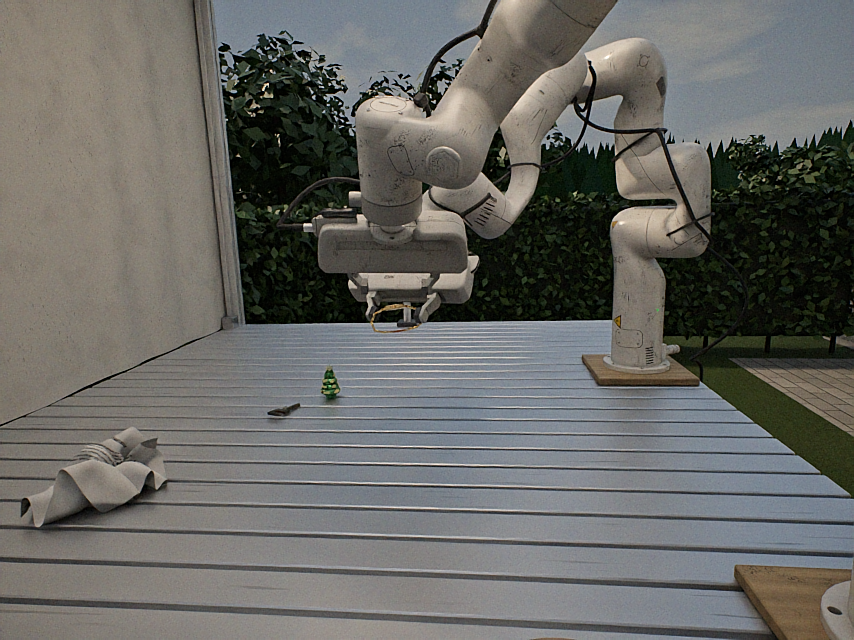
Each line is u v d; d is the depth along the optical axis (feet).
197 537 1.836
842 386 10.924
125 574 1.656
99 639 1.400
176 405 3.192
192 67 4.994
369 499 2.044
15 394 3.057
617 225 3.346
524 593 1.513
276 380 3.620
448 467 2.317
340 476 2.235
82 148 3.621
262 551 1.745
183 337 4.819
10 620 1.481
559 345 4.324
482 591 1.526
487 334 4.808
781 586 1.449
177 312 4.710
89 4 3.691
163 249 4.496
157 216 4.418
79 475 1.966
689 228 3.028
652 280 3.291
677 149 2.993
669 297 13.118
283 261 10.037
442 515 1.919
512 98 1.989
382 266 2.335
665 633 1.384
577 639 1.346
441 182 1.859
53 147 3.382
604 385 3.294
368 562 1.671
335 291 13.138
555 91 2.771
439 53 1.893
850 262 12.205
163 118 4.549
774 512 1.876
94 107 3.717
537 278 13.467
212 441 2.640
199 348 4.647
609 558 1.654
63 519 1.981
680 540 1.733
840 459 7.818
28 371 3.133
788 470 2.170
